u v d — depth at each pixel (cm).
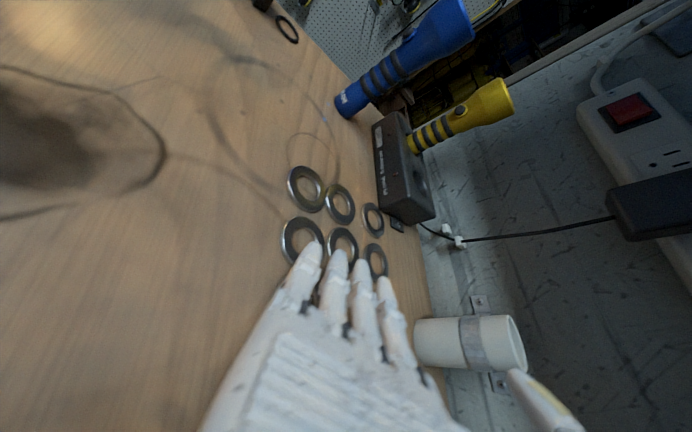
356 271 16.6
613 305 22.4
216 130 16.4
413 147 34.2
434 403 8.2
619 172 23.1
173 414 10.3
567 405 22.3
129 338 10.1
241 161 17.2
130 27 14.3
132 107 13.0
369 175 31.6
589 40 31.2
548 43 338.6
